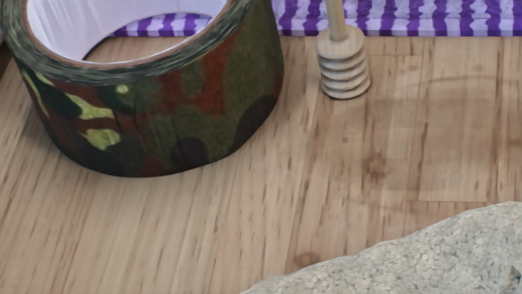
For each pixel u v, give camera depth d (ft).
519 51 1.723
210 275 1.542
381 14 1.803
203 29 1.572
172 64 1.541
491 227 1.344
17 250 1.622
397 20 1.789
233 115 1.637
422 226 1.541
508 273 1.280
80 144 1.658
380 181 1.602
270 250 1.554
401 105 1.689
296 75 1.763
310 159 1.648
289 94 1.739
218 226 1.595
